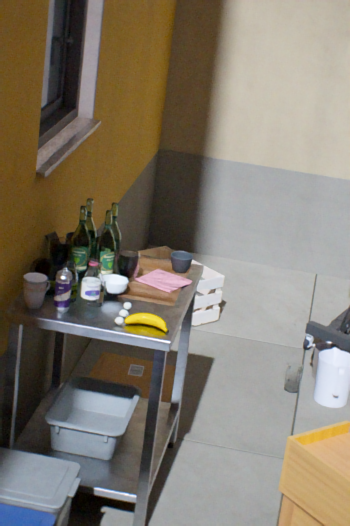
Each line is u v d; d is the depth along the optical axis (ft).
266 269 23.403
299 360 19.444
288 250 23.444
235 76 22.438
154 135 22.283
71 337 17.548
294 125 22.578
